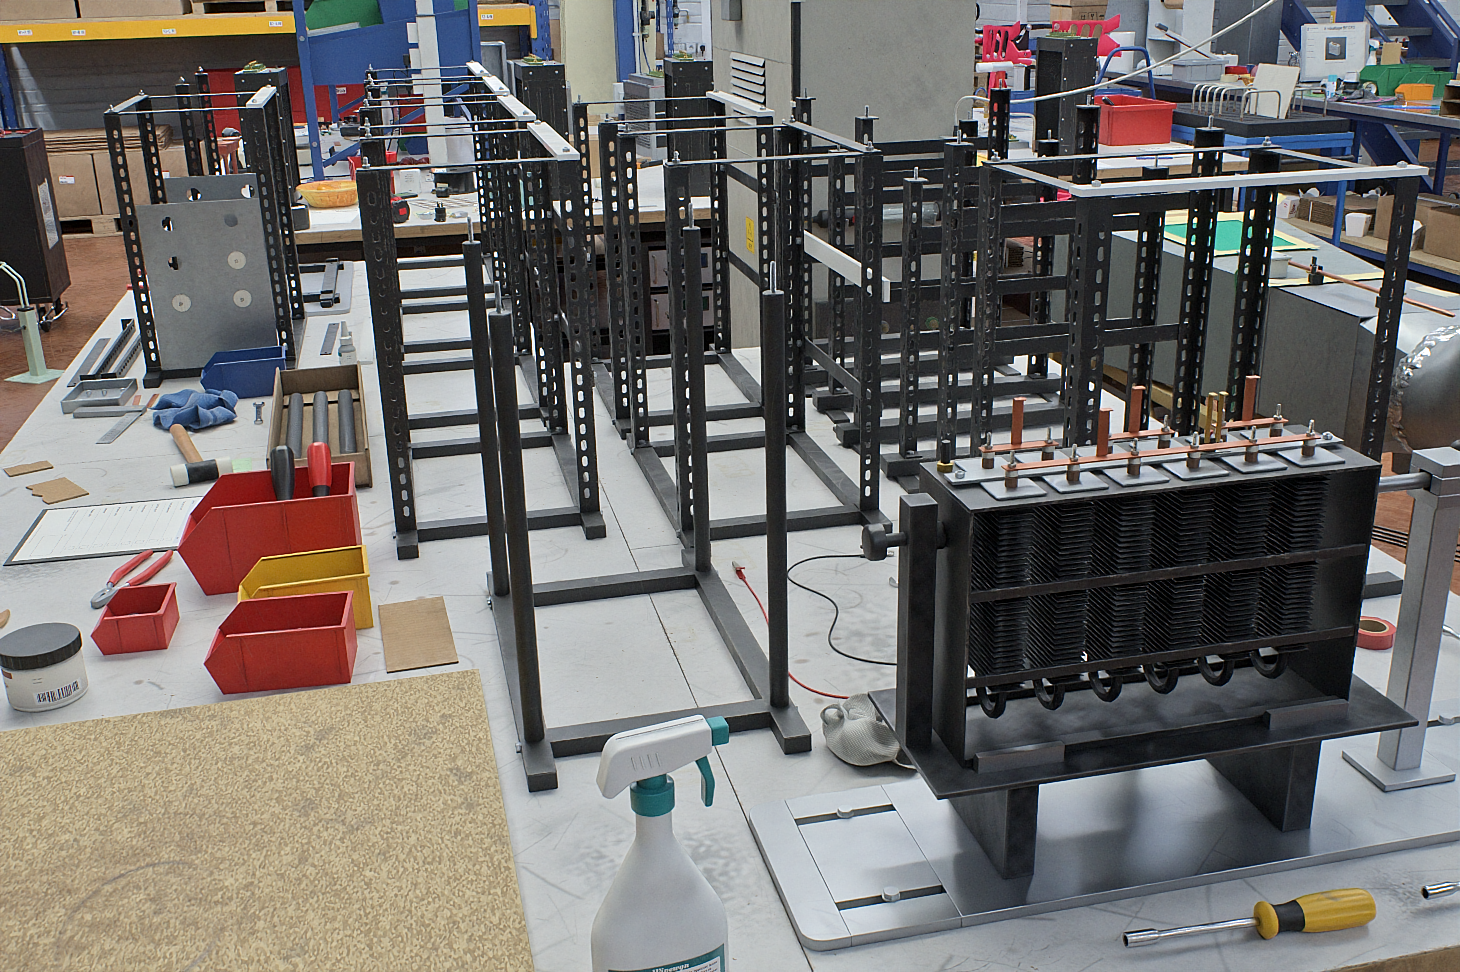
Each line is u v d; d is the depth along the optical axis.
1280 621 1.301
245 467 2.438
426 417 2.621
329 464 2.035
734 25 3.794
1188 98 9.749
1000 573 1.218
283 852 1.339
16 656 1.614
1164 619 1.287
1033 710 1.336
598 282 7.893
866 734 1.480
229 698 1.664
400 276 3.932
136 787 1.452
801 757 1.512
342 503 1.938
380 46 5.657
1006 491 1.189
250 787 1.447
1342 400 3.006
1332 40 8.438
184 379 2.983
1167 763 1.251
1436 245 7.213
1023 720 1.319
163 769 1.483
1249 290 1.993
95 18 9.171
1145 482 1.204
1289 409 3.194
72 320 7.322
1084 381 1.638
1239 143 5.867
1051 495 1.187
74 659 1.656
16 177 6.772
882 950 1.215
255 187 3.292
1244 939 1.217
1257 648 1.278
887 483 2.295
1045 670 1.233
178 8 9.280
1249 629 1.298
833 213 2.532
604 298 7.511
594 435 2.112
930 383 2.705
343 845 1.347
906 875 1.293
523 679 1.490
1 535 2.169
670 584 1.918
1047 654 1.272
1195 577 1.262
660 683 1.675
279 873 1.308
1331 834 1.337
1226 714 1.304
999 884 1.278
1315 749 1.317
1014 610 1.231
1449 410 2.734
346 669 1.687
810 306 2.793
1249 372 2.028
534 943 1.234
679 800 1.440
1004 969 1.188
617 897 1.062
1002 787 1.218
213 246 2.919
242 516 1.915
